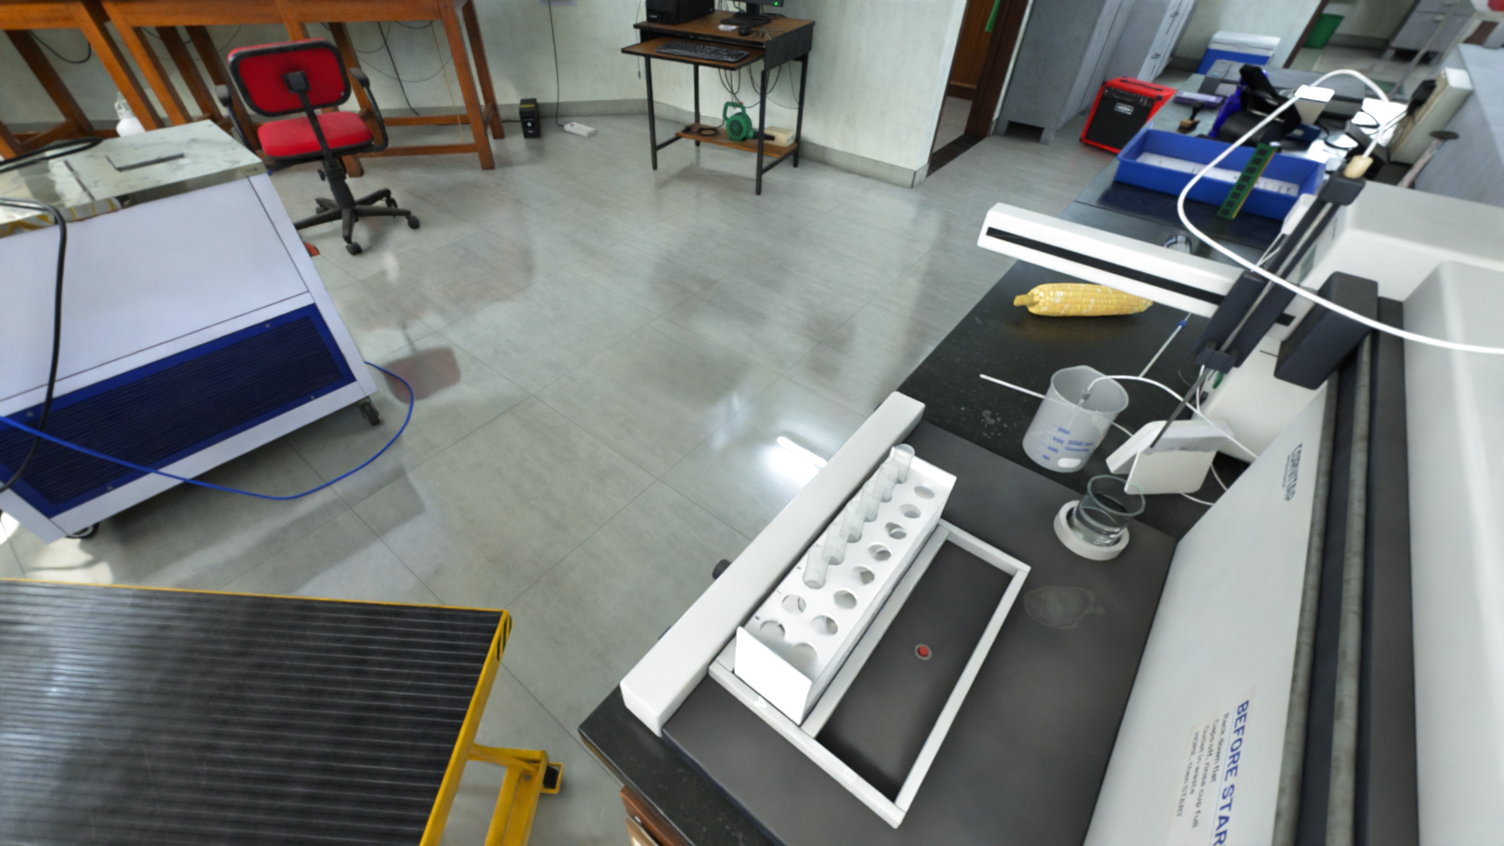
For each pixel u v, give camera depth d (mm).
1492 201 894
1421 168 1032
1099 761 425
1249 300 398
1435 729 185
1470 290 331
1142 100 3559
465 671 723
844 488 580
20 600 788
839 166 3589
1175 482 637
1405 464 276
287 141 2516
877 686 463
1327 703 217
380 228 2982
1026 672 471
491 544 1615
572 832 1139
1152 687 426
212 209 1377
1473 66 1372
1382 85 5016
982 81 3846
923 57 2991
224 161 1393
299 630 760
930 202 3250
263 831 603
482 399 2047
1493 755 163
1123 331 867
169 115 3104
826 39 3247
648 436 1921
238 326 1527
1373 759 185
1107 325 878
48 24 2788
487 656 738
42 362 1295
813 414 2002
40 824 607
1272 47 4668
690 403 2039
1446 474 246
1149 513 625
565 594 1507
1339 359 368
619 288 2581
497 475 1796
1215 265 421
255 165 1391
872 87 3228
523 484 1771
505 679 1351
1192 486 640
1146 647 486
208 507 1701
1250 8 4898
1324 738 209
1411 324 351
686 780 441
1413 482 265
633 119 4251
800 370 2174
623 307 2472
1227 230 1108
